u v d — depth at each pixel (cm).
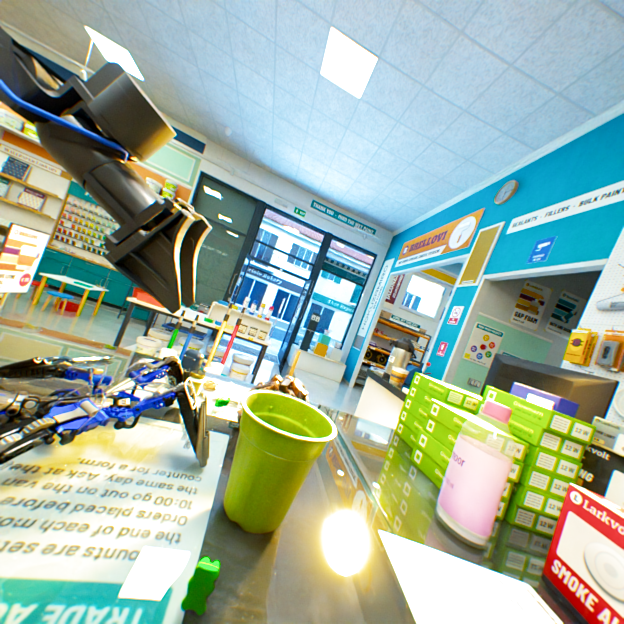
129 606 21.7
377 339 780.1
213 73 461.8
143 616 21.4
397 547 35.5
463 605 31.6
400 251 678.7
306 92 419.9
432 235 557.8
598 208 286.3
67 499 27.9
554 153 361.0
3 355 50.6
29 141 609.0
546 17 261.6
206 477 36.0
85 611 20.8
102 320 491.0
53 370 38.0
